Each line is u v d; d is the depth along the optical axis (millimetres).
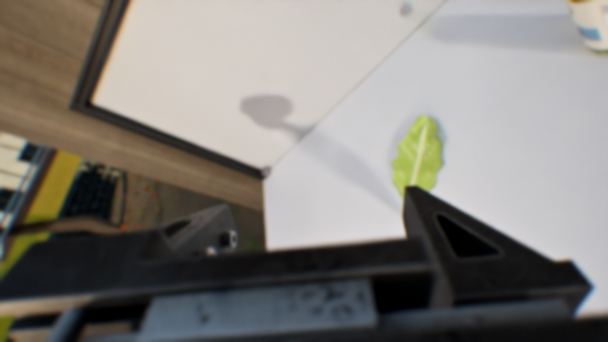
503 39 614
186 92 870
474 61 648
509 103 564
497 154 551
